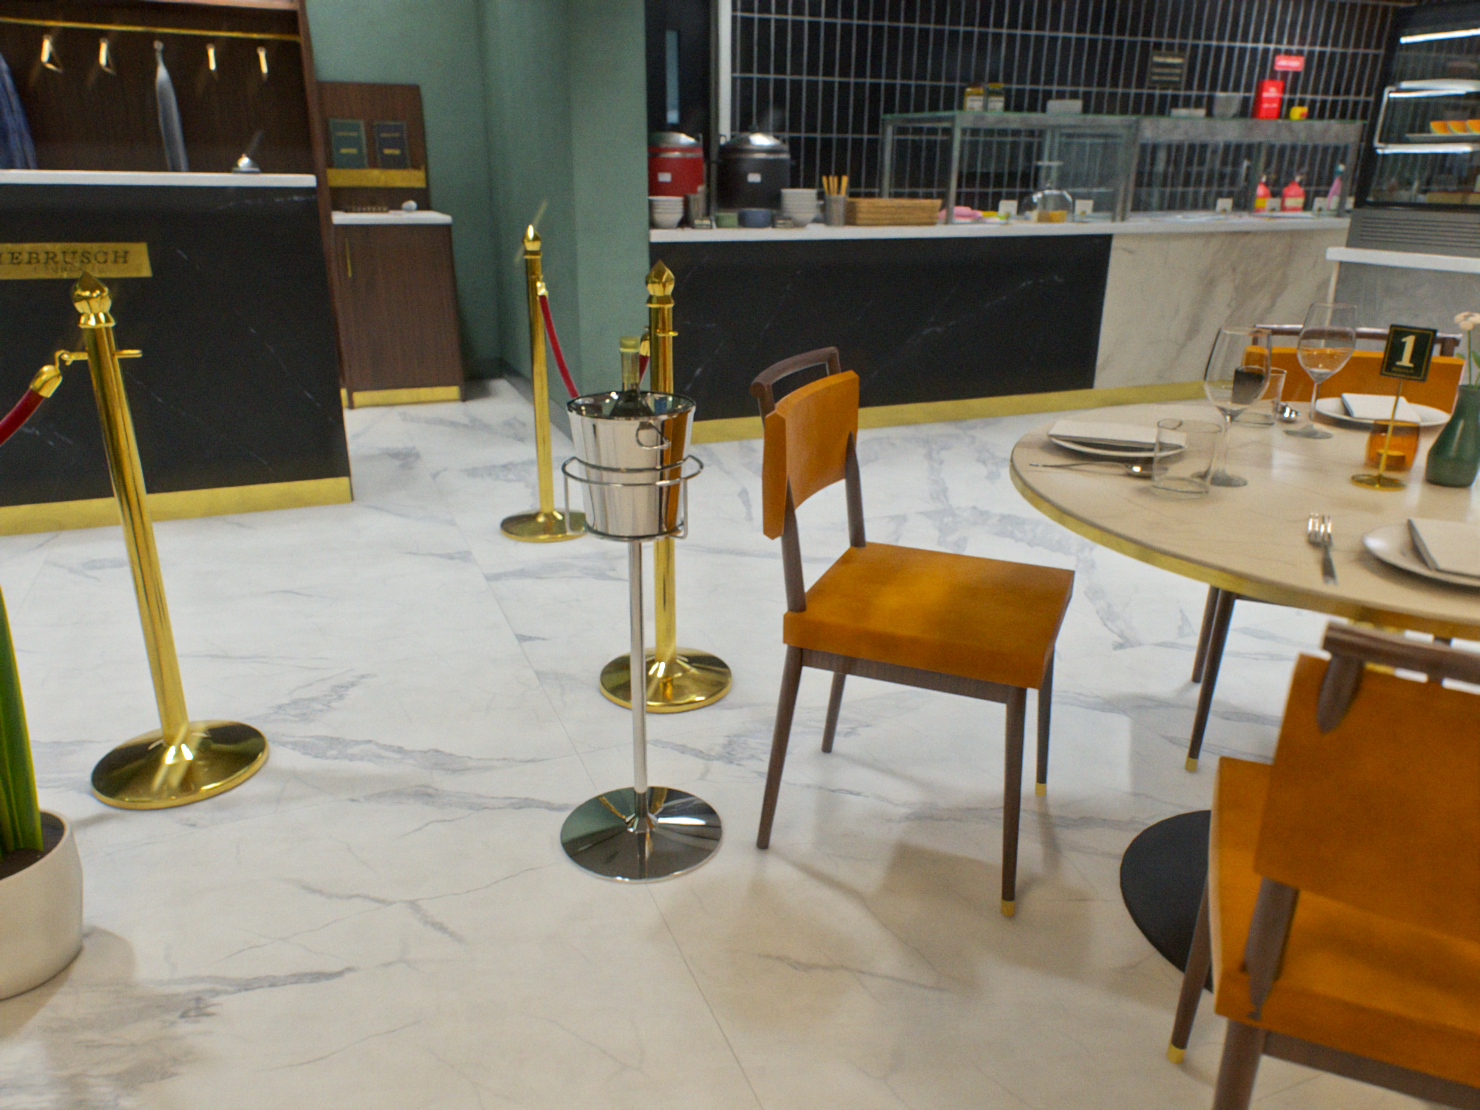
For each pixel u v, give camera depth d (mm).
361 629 2850
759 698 2509
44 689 2516
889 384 5041
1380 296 3678
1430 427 1864
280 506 3799
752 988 1631
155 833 1989
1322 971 1003
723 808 2081
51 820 1700
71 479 3509
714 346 4645
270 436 3694
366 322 5207
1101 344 5440
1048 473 1564
